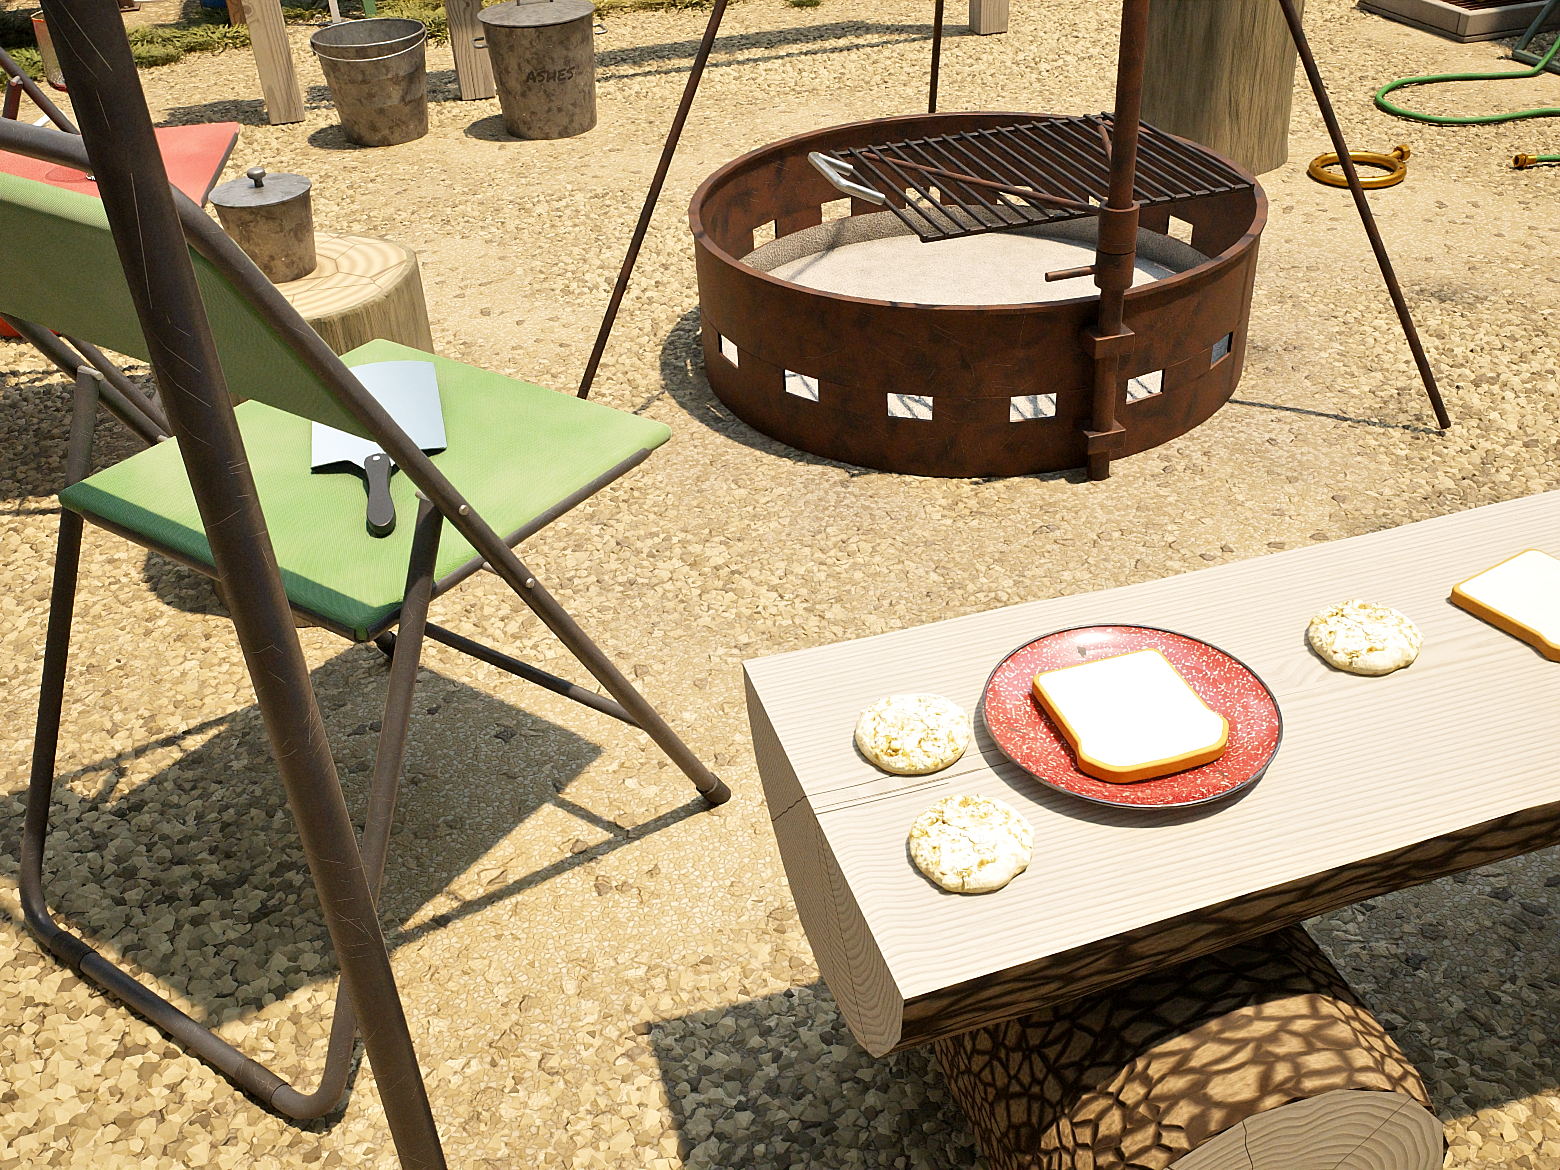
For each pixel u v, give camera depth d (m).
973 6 4.351
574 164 3.530
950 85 3.933
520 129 3.695
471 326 2.762
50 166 2.237
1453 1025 1.354
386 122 3.677
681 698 1.805
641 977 1.445
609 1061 1.363
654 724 1.486
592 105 3.727
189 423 0.511
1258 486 2.157
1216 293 2.198
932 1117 1.302
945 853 0.914
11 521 2.240
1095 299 2.071
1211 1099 0.959
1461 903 1.475
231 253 0.932
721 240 2.652
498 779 1.694
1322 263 2.828
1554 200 3.046
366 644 1.932
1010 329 2.081
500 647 1.916
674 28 4.587
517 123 3.690
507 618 1.968
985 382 2.128
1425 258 2.825
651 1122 1.309
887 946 0.879
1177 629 1.128
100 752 1.773
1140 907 0.896
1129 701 1.025
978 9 4.322
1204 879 0.912
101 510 1.366
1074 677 1.049
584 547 2.109
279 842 1.631
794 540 2.094
